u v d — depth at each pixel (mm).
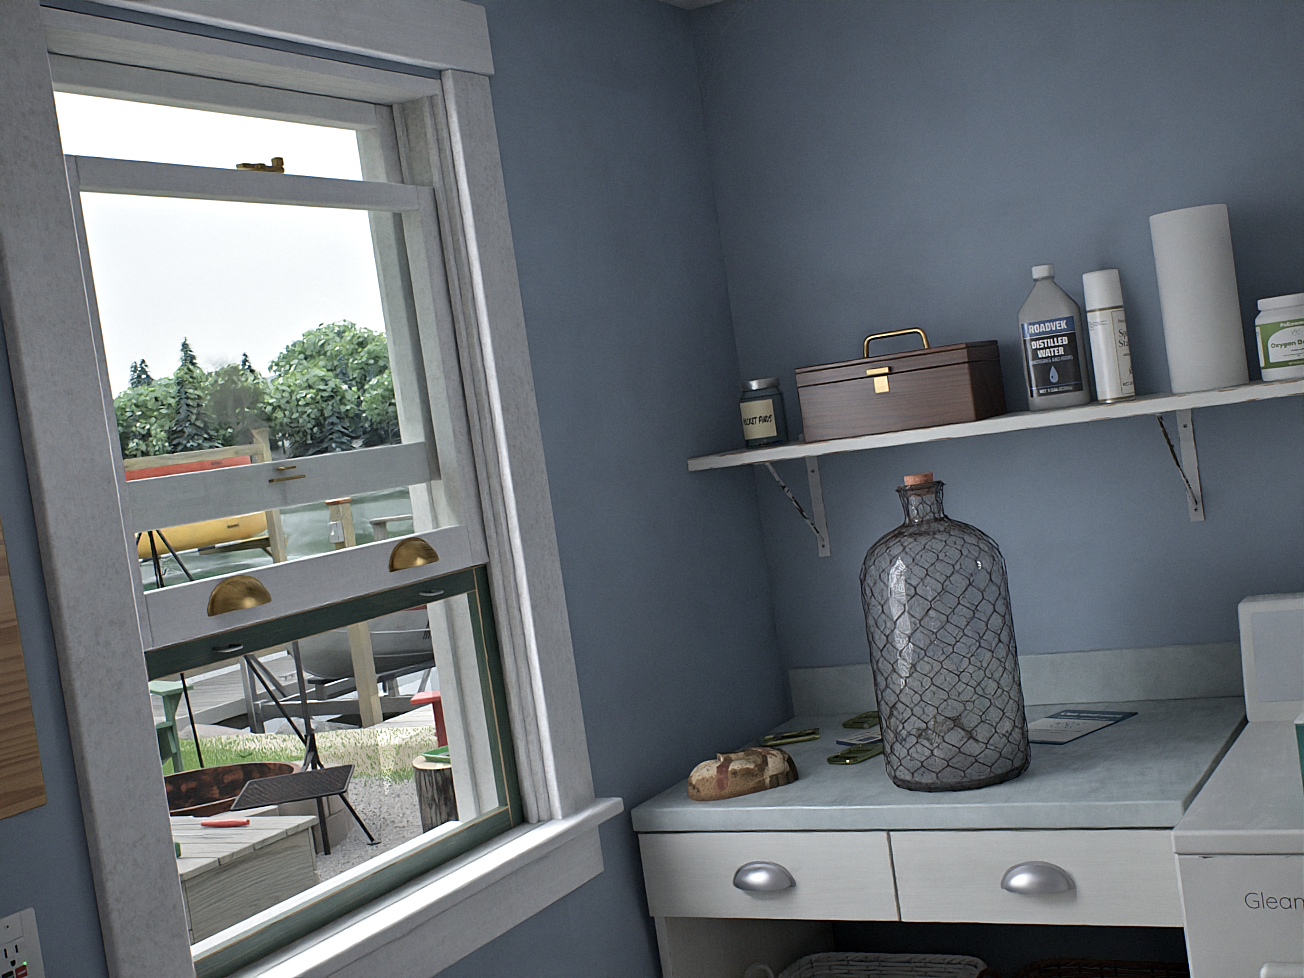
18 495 1664
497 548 2408
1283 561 2726
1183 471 2706
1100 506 2857
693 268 3025
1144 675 2834
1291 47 2636
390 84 2277
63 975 1651
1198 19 2696
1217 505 2765
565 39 2707
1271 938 1983
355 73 2211
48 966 1636
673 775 2766
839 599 3104
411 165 2410
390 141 2393
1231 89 2684
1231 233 2708
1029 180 2853
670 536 2843
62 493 1687
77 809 1687
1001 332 2905
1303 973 1937
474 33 2430
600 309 2715
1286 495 2713
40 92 1716
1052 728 2715
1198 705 2744
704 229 3081
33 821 1639
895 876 2410
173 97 2020
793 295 3081
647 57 2953
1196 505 2777
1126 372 2600
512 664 2411
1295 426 2695
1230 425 2742
